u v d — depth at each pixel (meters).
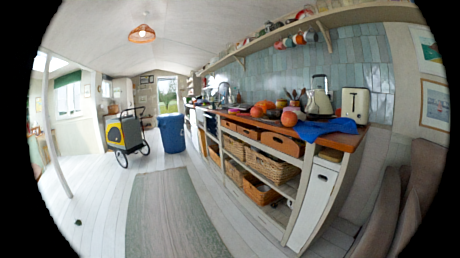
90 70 1.456
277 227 0.701
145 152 2.337
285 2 0.864
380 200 0.250
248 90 1.845
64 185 0.418
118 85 2.857
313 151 0.491
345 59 0.716
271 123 0.710
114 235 0.459
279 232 0.685
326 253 0.452
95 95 1.750
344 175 0.370
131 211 0.834
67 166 0.946
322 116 0.743
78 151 1.533
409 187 0.169
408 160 0.318
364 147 0.665
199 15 1.280
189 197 1.240
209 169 1.880
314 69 0.972
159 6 1.036
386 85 0.478
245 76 1.863
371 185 0.571
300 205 0.546
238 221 0.951
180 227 0.818
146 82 4.204
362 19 0.452
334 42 0.753
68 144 1.320
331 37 0.761
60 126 1.133
